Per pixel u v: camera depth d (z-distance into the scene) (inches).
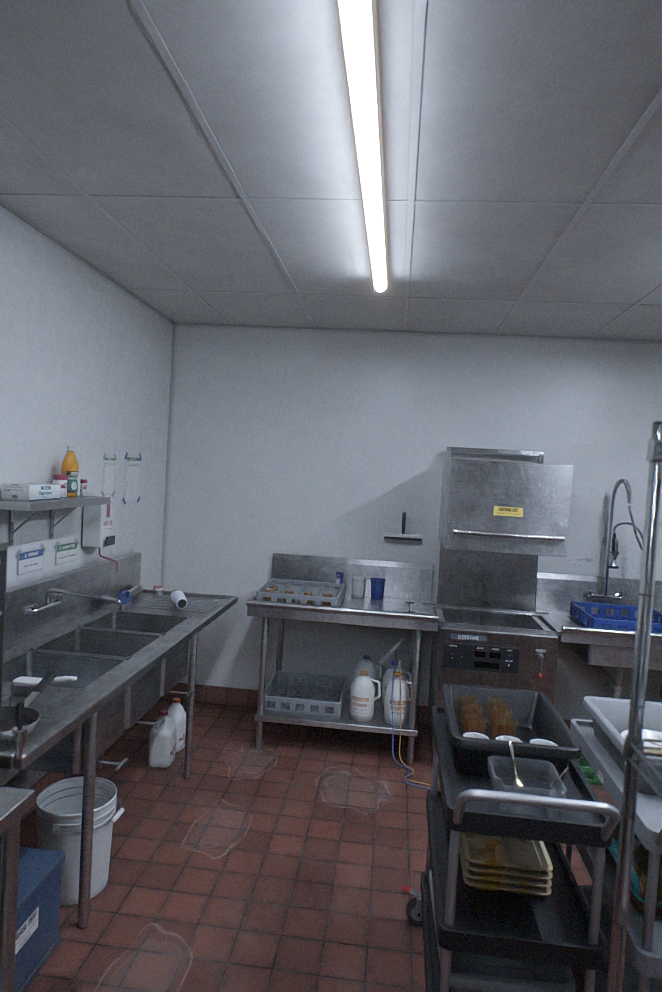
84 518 130.49
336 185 85.47
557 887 75.02
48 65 62.95
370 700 149.37
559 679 168.12
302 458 173.03
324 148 75.90
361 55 53.75
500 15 52.61
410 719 146.54
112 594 142.65
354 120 64.60
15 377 105.46
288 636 175.24
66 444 122.93
